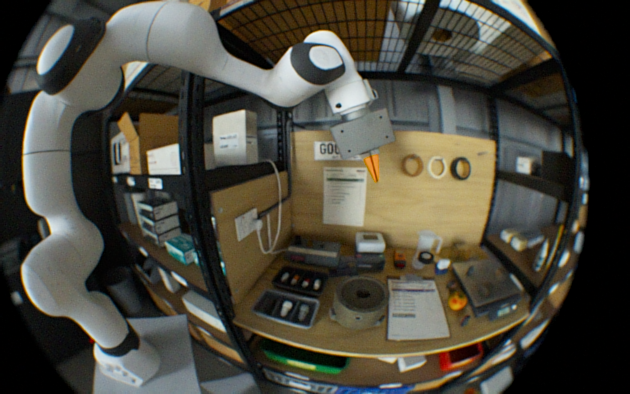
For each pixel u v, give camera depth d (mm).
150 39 122
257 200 609
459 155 558
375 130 321
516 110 410
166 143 647
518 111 397
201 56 192
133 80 474
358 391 360
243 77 289
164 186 432
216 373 617
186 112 345
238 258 502
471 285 304
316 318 421
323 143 811
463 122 710
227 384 539
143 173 554
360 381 339
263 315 412
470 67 334
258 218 601
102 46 79
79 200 818
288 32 423
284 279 598
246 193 544
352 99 290
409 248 727
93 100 125
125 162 674
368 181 764
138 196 849
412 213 702
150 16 99
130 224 916
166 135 640
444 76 533
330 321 402
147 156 565
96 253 176
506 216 596
